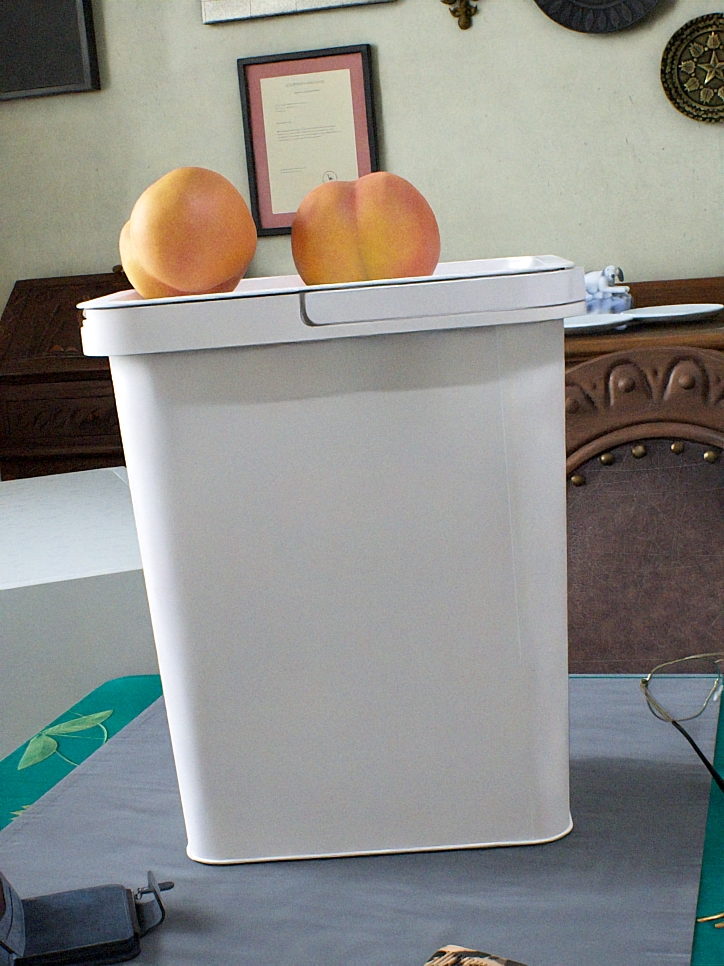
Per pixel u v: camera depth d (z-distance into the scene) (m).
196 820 0.911
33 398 2.829
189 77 2.906
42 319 2.911
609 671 1.358
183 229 0.877
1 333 2.902
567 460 1.374
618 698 1.151
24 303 2.948
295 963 0.784
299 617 0.875
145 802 1.023
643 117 2.698
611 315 2.460
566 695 0.900
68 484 2.282
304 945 0.803
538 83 2.735
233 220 0.891
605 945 0.775
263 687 0.885
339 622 0.875
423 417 0.845
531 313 0.820
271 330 0.826
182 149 2.938
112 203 2.998
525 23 2.721
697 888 0.829
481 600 0.869
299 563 0.867
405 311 0.821
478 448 0.848
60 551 1.801
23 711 1.656
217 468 0.856
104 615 1.669
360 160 2.839
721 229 2.699
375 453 0.851
